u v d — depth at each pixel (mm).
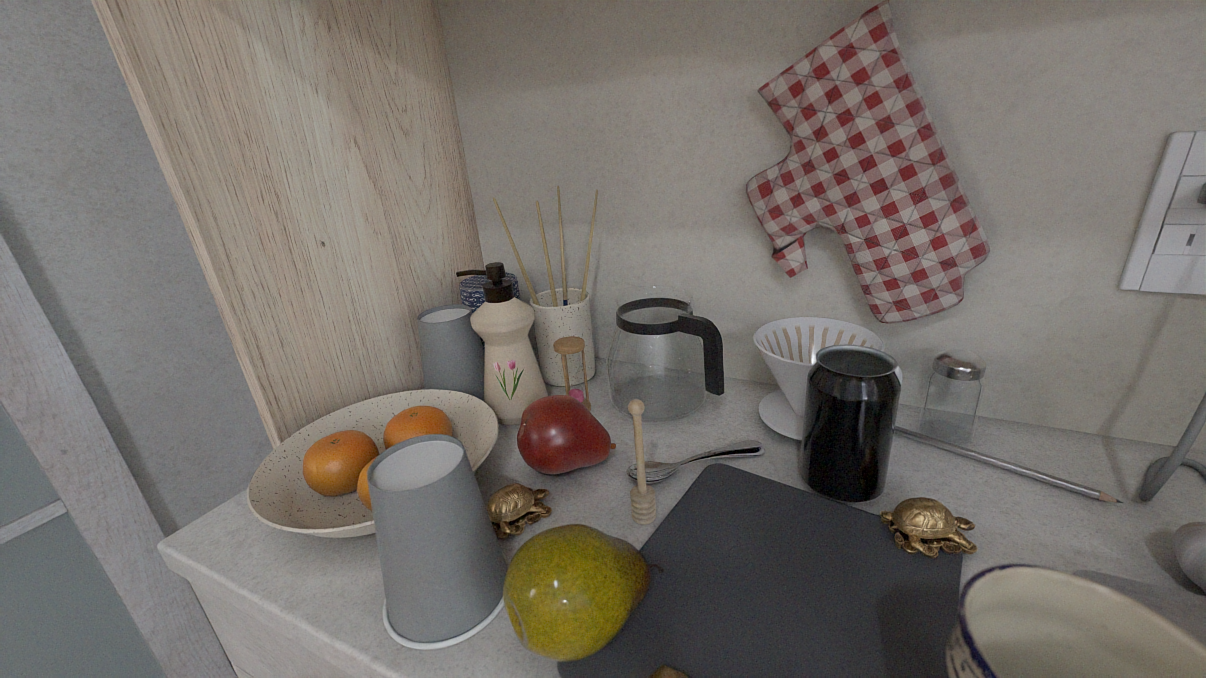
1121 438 476
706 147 543
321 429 524
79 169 855
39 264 828
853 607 335
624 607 300
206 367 1045
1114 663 208
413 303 638
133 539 942
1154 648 197
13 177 795
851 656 307
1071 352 469
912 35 435
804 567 366
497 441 543
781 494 435
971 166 450
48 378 822
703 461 487
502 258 725
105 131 878
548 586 284
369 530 397
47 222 831
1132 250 421
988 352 498
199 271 1016
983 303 484
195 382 1032
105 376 912
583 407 477
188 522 1051
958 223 439
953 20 421
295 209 498
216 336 1055
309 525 423
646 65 539
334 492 457
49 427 830
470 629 341
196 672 1063
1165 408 455
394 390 627
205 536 447
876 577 355
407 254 621
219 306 462
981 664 181
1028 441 481
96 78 862
